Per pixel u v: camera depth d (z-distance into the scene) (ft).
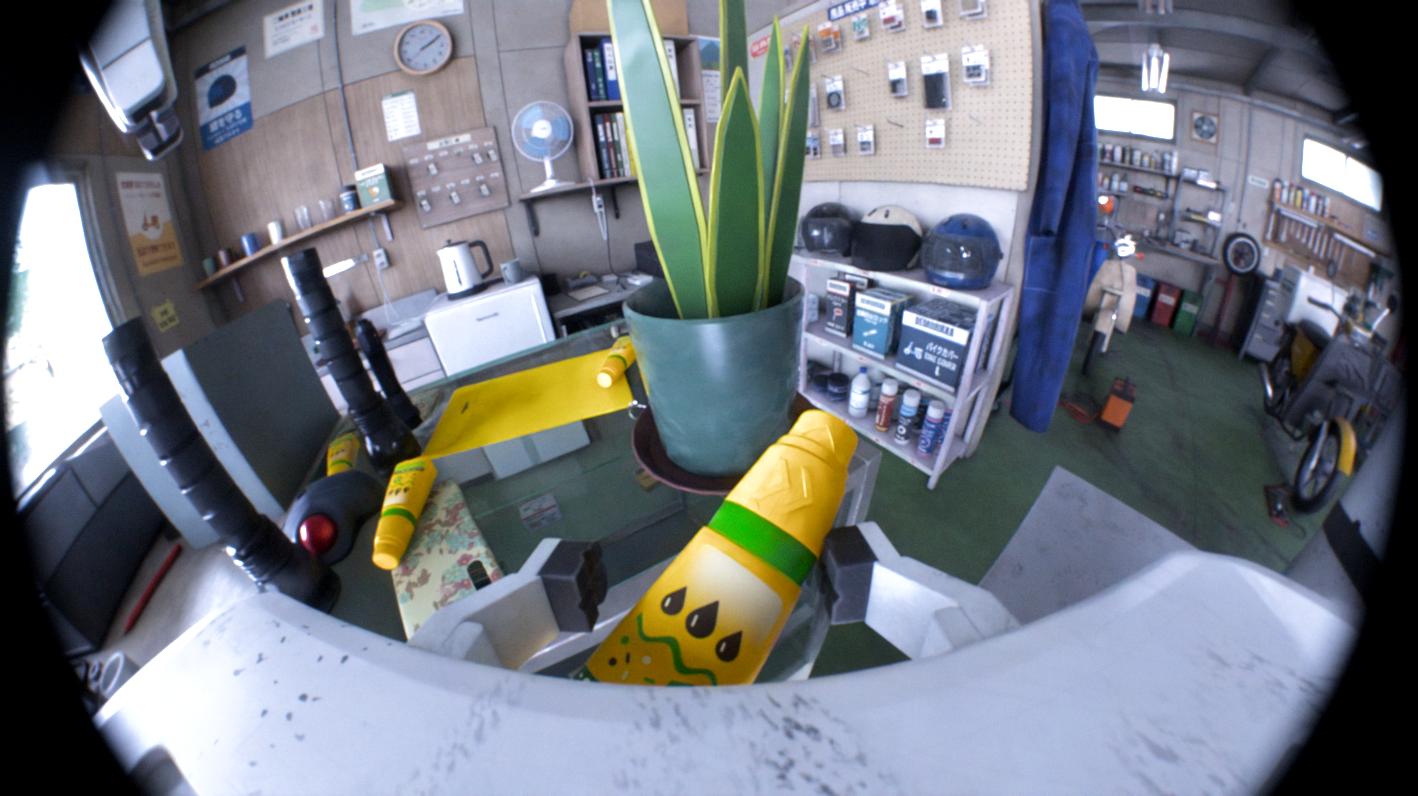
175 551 0.481
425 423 4.160
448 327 3.828
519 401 1.270
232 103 1.897
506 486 4.977
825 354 6.514
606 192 5.642
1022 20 1.921
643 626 0.213
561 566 0.237
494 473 5.032
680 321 0.642
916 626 0.184
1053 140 2.116
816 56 4.116
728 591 0.221
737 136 0.481
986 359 3.874
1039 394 3.138
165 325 1.698
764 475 0.274
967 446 4.403
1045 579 0.648
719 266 0.613
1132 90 5.942
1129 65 5.447
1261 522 1.648
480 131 4.203
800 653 1.704
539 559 0.244
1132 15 2.805
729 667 0.195
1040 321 3.116
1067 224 2.563
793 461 0.273
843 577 0.219
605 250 6.046
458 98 3.860
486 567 0.636
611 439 5.823
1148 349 6.172
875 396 5.191
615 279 5.931
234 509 0.369
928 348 3.714
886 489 4.269
